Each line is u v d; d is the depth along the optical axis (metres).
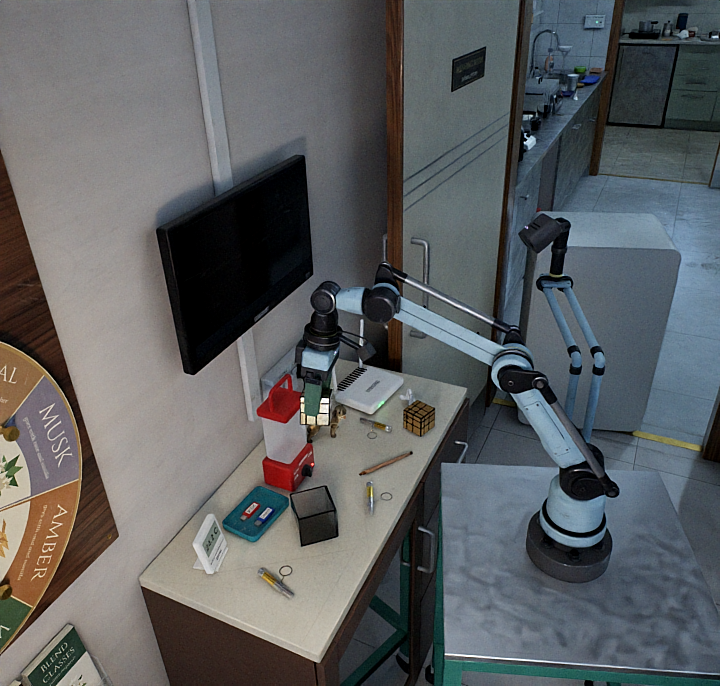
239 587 1.260
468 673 1.985
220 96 1.205
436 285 2.089
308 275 1.552
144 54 1.043
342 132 1.707
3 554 0.931
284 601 1.229
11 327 0.902
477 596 1.229
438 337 1.154
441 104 1.799
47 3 0.873
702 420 2.962
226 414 1.469
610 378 2.771
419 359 2.109
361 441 1.615
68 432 0.997
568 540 1.219
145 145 1.084
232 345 1.436
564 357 2.755
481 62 1.978
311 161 1.591
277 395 1.430
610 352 2.709
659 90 7.120
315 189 1.636
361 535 1.359
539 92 4.219
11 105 0.855
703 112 7.047
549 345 2.738
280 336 1.622
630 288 2.553
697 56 6.832
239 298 1.311
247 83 1.301
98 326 1.068
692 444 2.824
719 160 5.456
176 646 1.362
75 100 0.943
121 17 0.988
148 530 1.294
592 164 5.953
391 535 1.395
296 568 1.293
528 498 1.437
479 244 2.380
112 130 1.015
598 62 5.550
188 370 1.225
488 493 1.455
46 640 1.101
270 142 1.415
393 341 1.946
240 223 1.263
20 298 0.906
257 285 1.362
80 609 1.162
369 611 1.703
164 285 1.195
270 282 1.406
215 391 1.411
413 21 1.548
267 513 1.405
